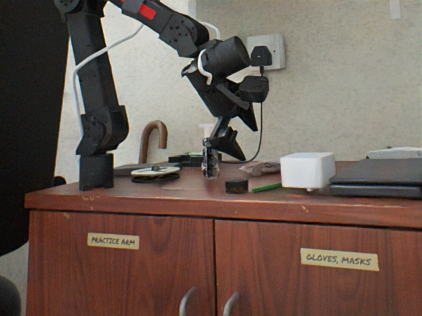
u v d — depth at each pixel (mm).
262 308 734
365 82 1167
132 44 1466
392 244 673
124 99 1451
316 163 780
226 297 760
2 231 1068
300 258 721
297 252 724
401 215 671
